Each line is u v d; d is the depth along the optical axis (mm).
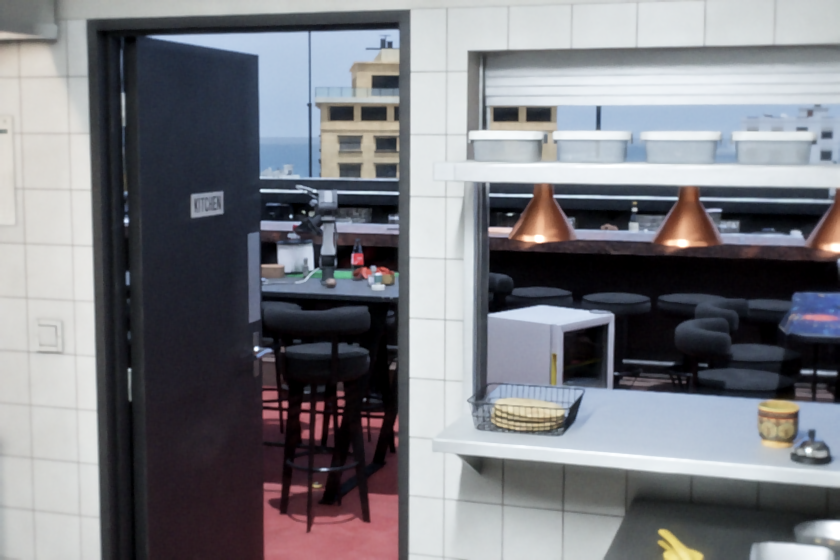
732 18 2695
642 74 2934
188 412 3674
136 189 3346
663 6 2738
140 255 3364
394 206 10974
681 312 7155
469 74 2918
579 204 10189
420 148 2950
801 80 2823
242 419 4060
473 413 2797
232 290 3949
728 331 5086
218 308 3852
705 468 2517
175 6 3116
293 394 5562
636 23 2760
